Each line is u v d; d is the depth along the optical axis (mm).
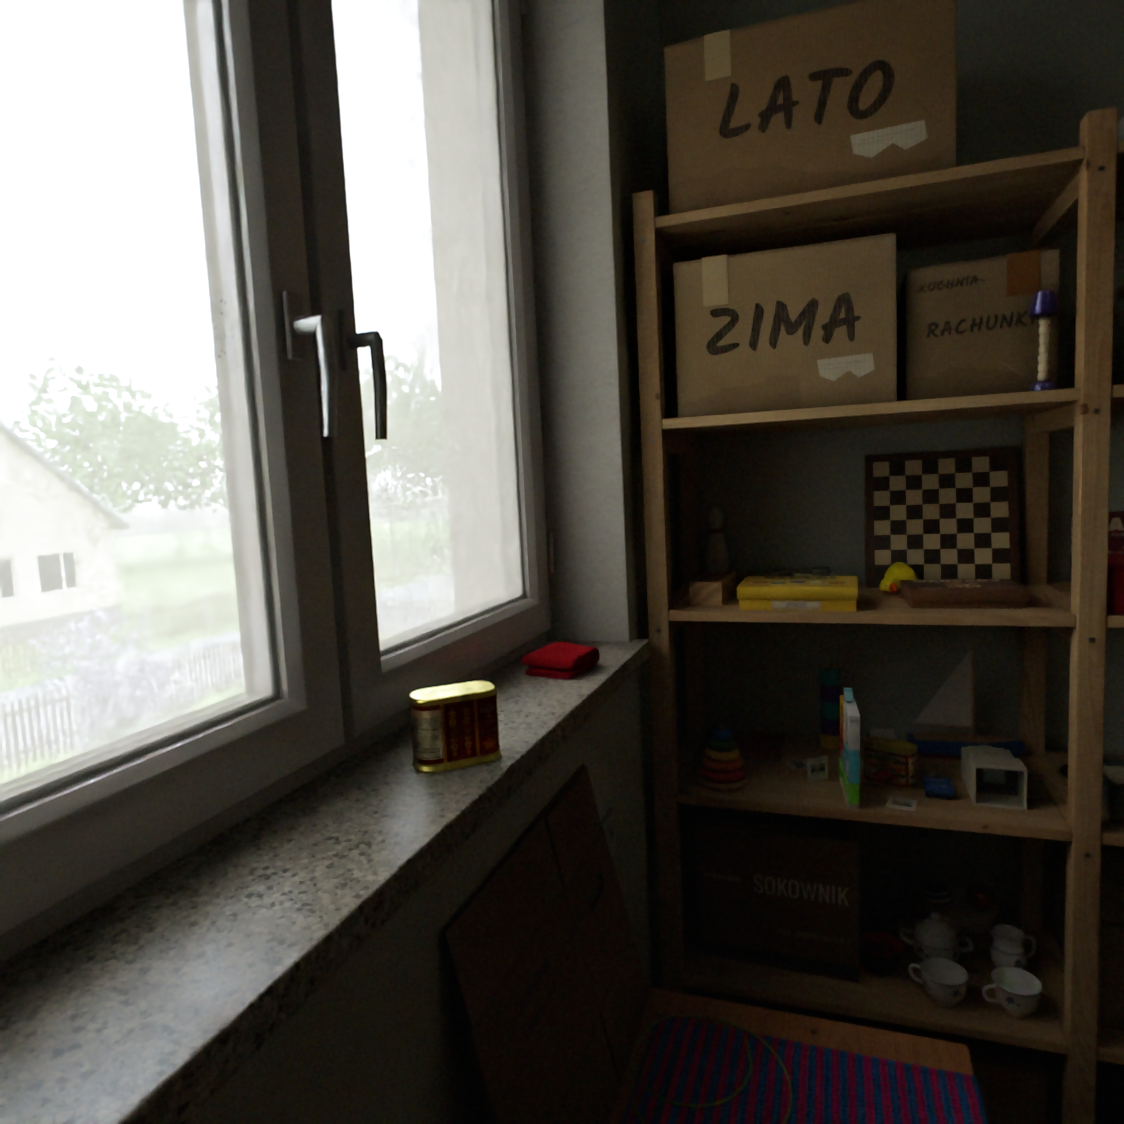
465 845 828
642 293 1470
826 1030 1115
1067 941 1367
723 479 1890
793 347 1428
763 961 1624
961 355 1359
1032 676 1654
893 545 1687
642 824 1575
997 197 1379
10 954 538
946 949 1568
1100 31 1542
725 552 1825
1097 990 1339
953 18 1286
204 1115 485
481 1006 786
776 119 1393
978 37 1612
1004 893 1778
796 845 1571
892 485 1697
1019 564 1602
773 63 1385
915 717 1801
